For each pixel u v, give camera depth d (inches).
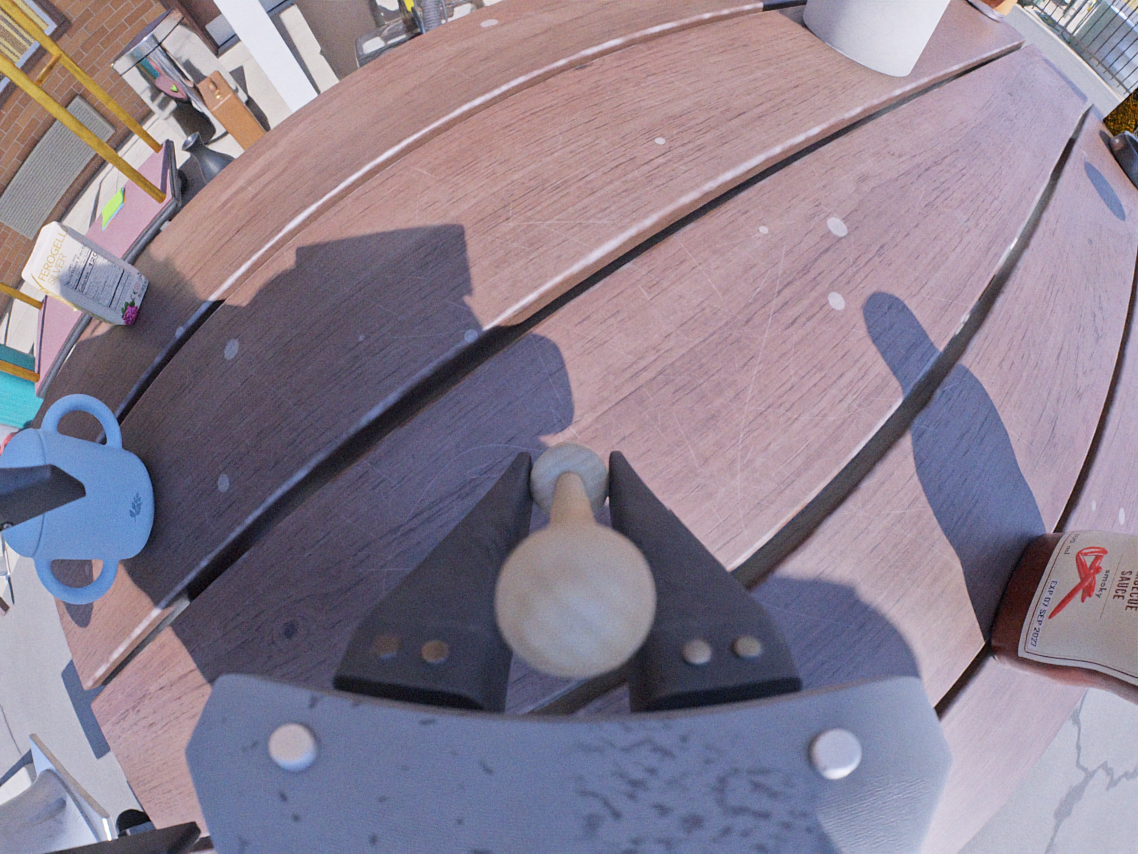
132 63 29.45
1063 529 5.64
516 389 7.40
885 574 6.14
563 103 8.81
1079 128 8.53
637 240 8.20
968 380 6.64
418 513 7.11
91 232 39.96
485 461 7.20
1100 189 7.25
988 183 7.59
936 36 9.37
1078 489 5.82
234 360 8.16
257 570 7.13
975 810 4.31
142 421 8.19
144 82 33.67
